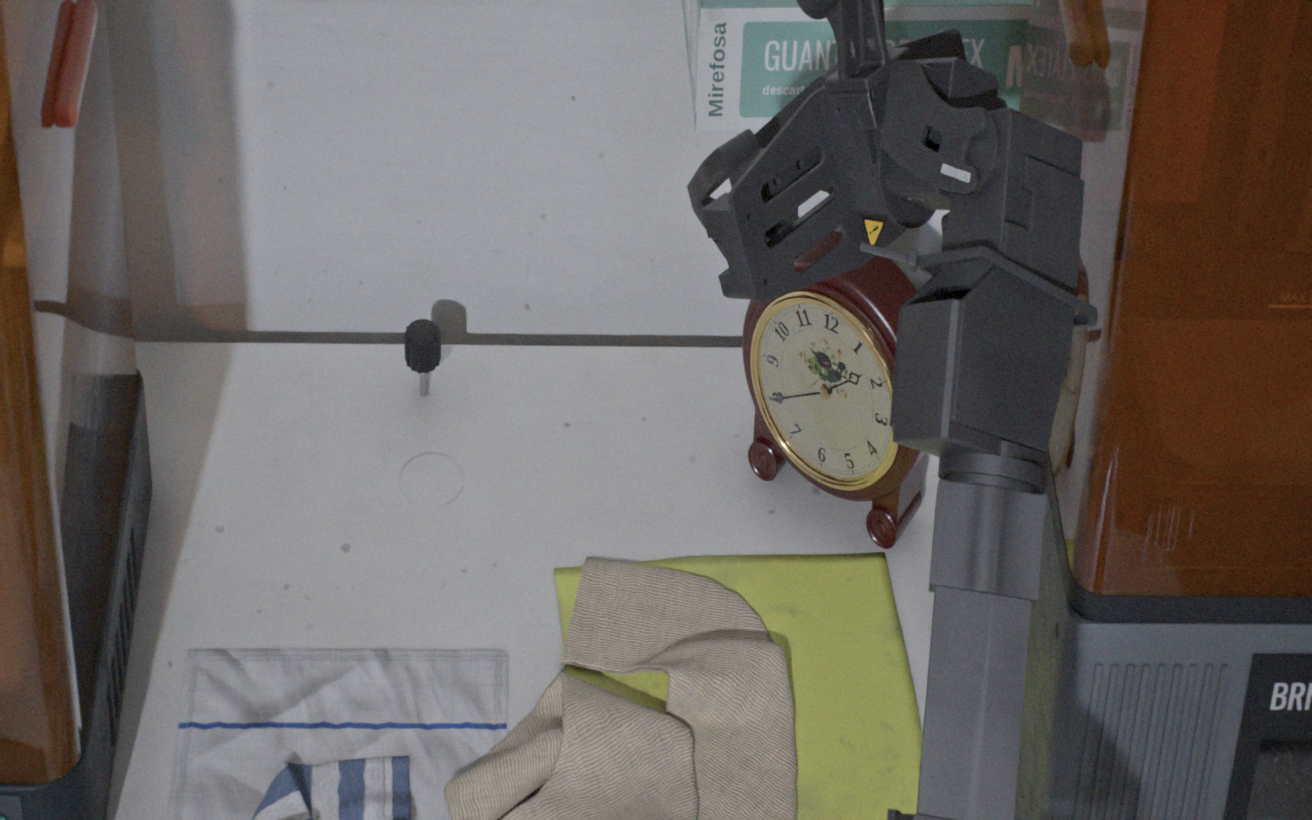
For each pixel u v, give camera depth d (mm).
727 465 1759
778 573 1691
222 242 1835
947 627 1080
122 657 1587
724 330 1888
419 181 1817
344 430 1766
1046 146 1098
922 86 1126
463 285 1861
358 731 1591
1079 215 1105
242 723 1592
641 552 1702
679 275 1863
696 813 1549
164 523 1702
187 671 1617
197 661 1623
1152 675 1375
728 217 1154
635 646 1640
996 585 1076
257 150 1800
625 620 1654
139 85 1771
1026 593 1077
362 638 1643
